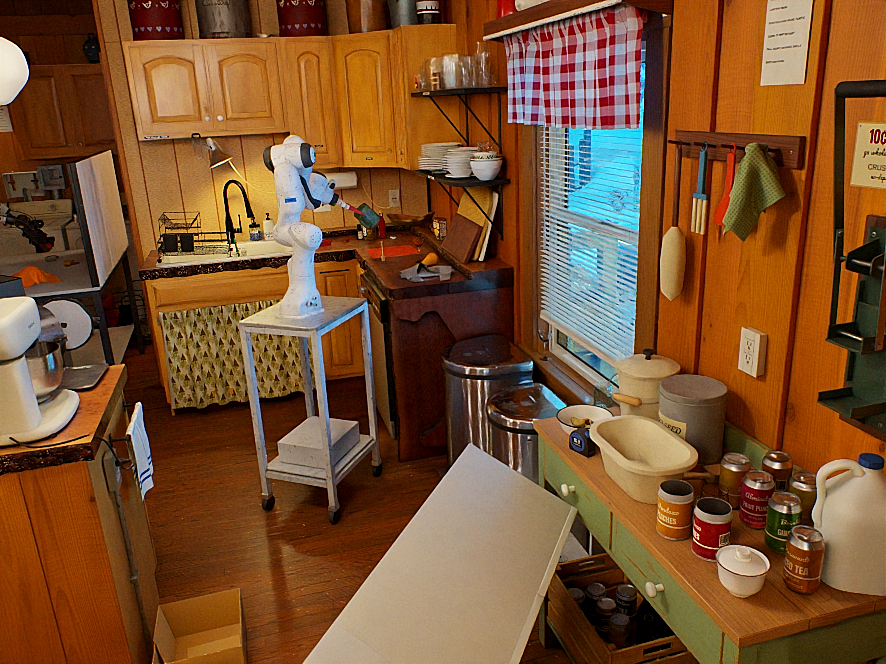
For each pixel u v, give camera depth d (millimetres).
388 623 1385
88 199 3982
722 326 1963
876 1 1373
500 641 1456
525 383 3032
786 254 1666
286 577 2793
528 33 2691
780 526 1468
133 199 4422
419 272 3513
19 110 5986
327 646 1290
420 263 3534
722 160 1818
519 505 1860
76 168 3833
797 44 1549
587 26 2259
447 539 1646
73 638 2071
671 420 1861
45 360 2031
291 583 2756
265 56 4098
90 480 1953
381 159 4237
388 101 4099
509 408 2784
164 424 4219
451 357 3201
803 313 1662
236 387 4292
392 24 4090
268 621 2558
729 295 1917
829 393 1489
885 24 1361
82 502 1964
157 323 4082
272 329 2931
